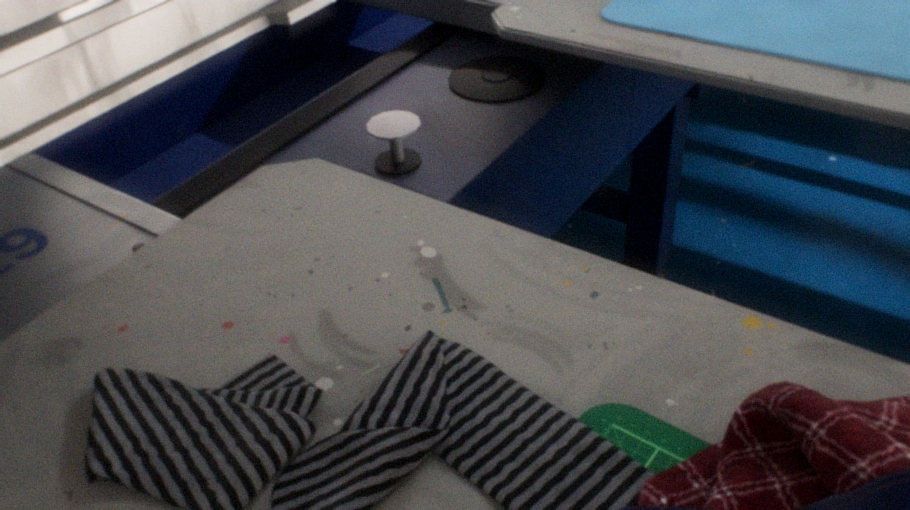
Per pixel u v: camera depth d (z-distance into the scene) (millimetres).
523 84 1016
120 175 1109
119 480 482
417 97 1018
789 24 909
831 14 922
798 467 430
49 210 769
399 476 465
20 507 478
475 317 579
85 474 487
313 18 1317
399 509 461
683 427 493
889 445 400
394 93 1030
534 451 482
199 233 679
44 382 556
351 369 548
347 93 1025
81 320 603
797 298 1817
